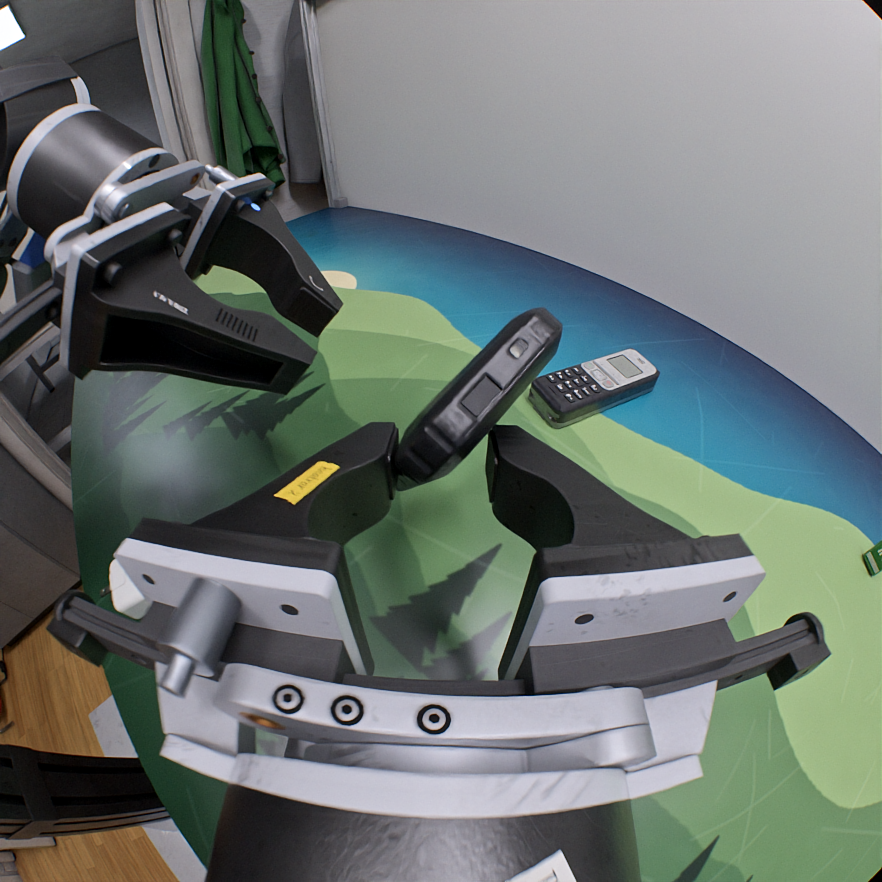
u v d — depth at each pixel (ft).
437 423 0.269
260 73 2.297
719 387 1.095
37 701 1.916
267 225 0.434
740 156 0.784
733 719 0.454
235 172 2.628
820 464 0.833
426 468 0.284
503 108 1.371
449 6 1.026
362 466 0.303
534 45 1.000
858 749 0.254
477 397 0.277
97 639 0.165
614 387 0.988
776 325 1.070
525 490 0.303
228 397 1.167
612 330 1.321
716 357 1.214
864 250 0.573
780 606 0.586
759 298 1.077
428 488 0.895
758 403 1.036
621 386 0.993
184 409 1.147
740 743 0.413
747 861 0.210
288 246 0.453
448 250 1.887
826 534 0.672
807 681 0.443
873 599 0.494
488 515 0.839
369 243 2.047
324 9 1.375
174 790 0.410
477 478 0.907
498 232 1.967
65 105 0.184
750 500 0.791
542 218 1.695
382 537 0.815
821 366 0.963
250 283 1.818
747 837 0.254
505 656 0.223
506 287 1.558
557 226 1.663
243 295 1.718
